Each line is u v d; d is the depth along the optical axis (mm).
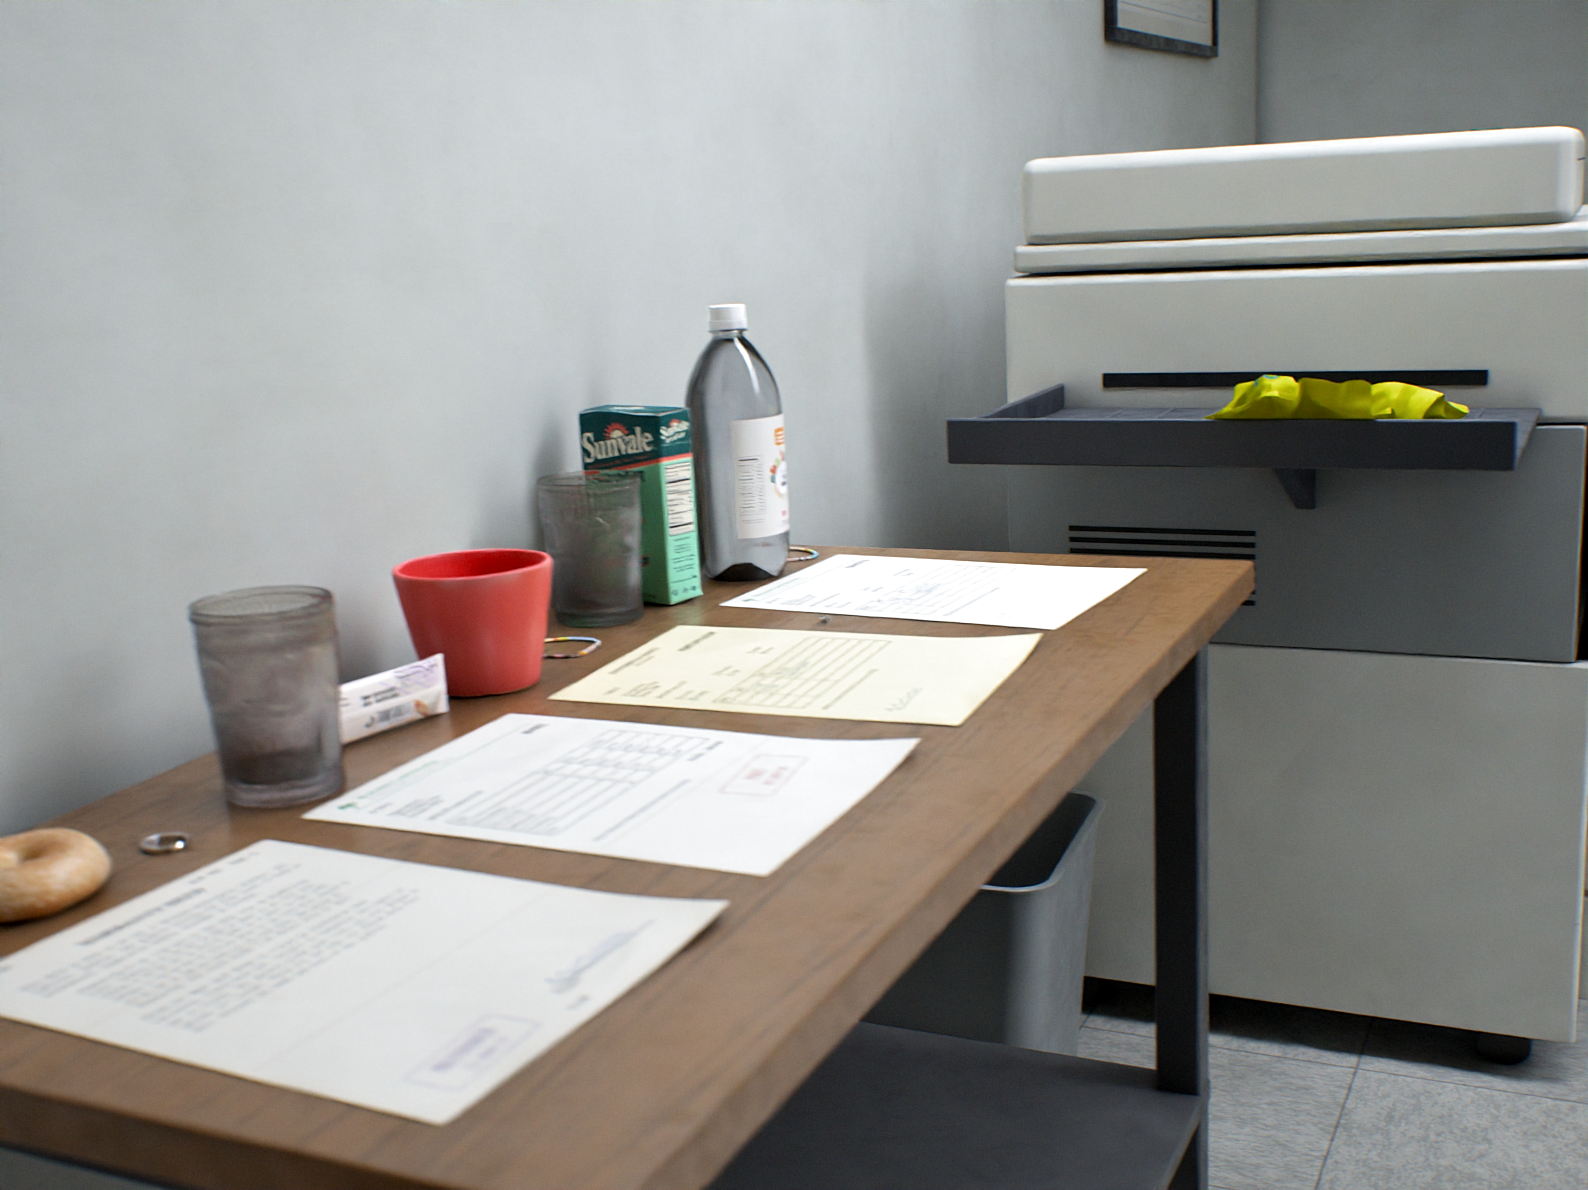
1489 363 1842
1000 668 1251
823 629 1395
